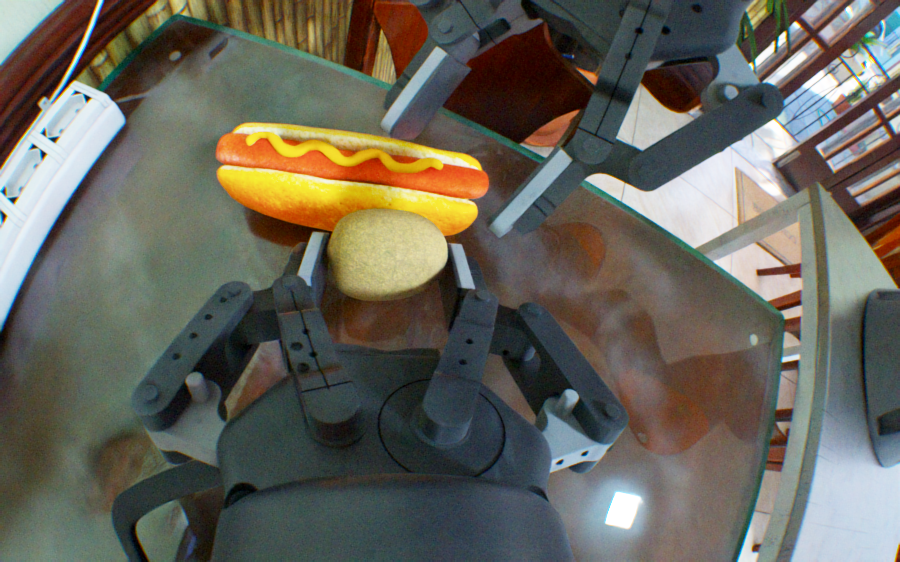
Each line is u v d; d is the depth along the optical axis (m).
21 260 0.151
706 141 0.099
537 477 0.084
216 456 0.078
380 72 0.991
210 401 0.088
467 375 0.100
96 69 0.219
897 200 1.259
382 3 0.367
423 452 0.085
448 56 0.120
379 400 0.095
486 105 0.489
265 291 0.127
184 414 0.082
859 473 0.237
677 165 0.105
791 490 0.234
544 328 0.132
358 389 0.097
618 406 0.106
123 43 0.233
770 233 0.431
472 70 0.449
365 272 0.142
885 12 0.672
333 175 0.193
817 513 0.209
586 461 0.107
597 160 0.113
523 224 0.133
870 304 0.301
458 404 0.089
